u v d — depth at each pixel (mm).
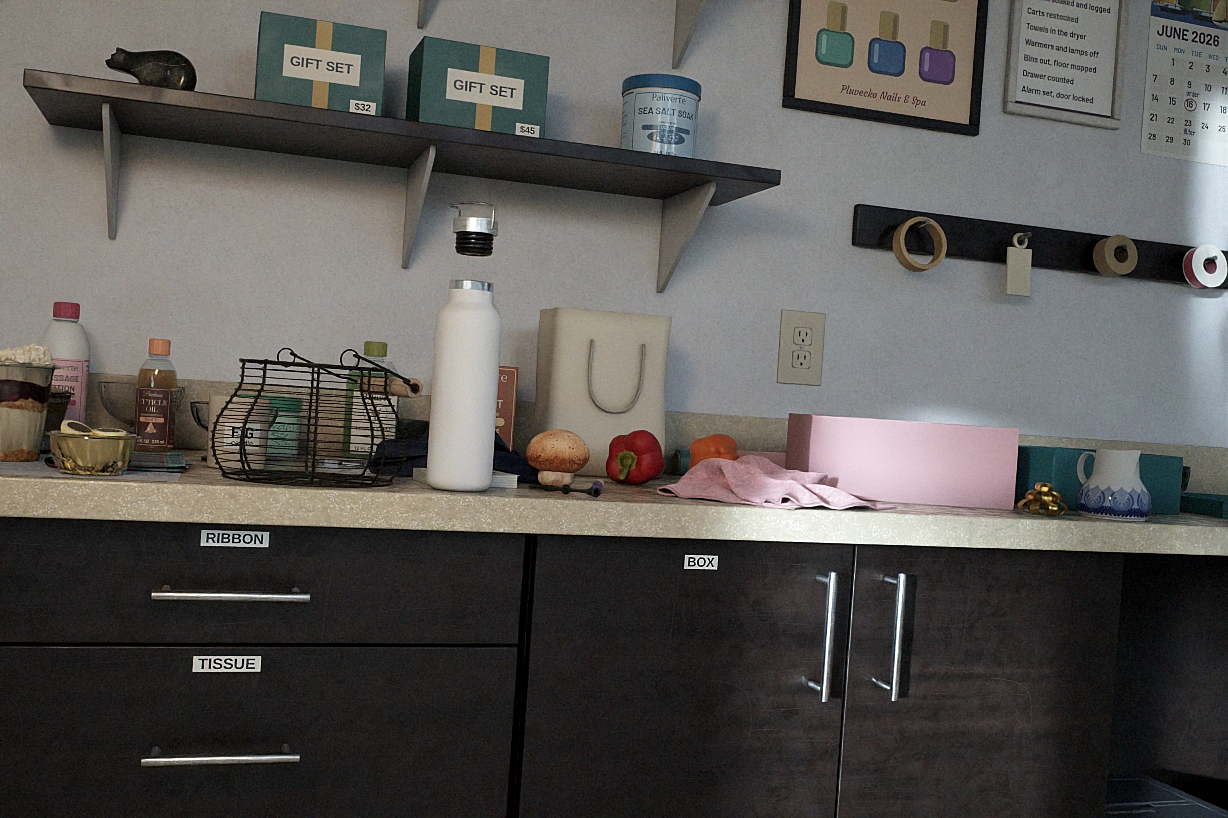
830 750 1474
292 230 1785
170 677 1241
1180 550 1574
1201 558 2275
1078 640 1579
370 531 1297
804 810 1466
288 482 1299
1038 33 2155
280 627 1272
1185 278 2256
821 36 2027
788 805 1459
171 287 1737
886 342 2091
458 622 1329
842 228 2058
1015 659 1550
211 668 1252
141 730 1234
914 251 2084
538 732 1361
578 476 1725
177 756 1209
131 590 1226
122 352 1720
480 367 1325
